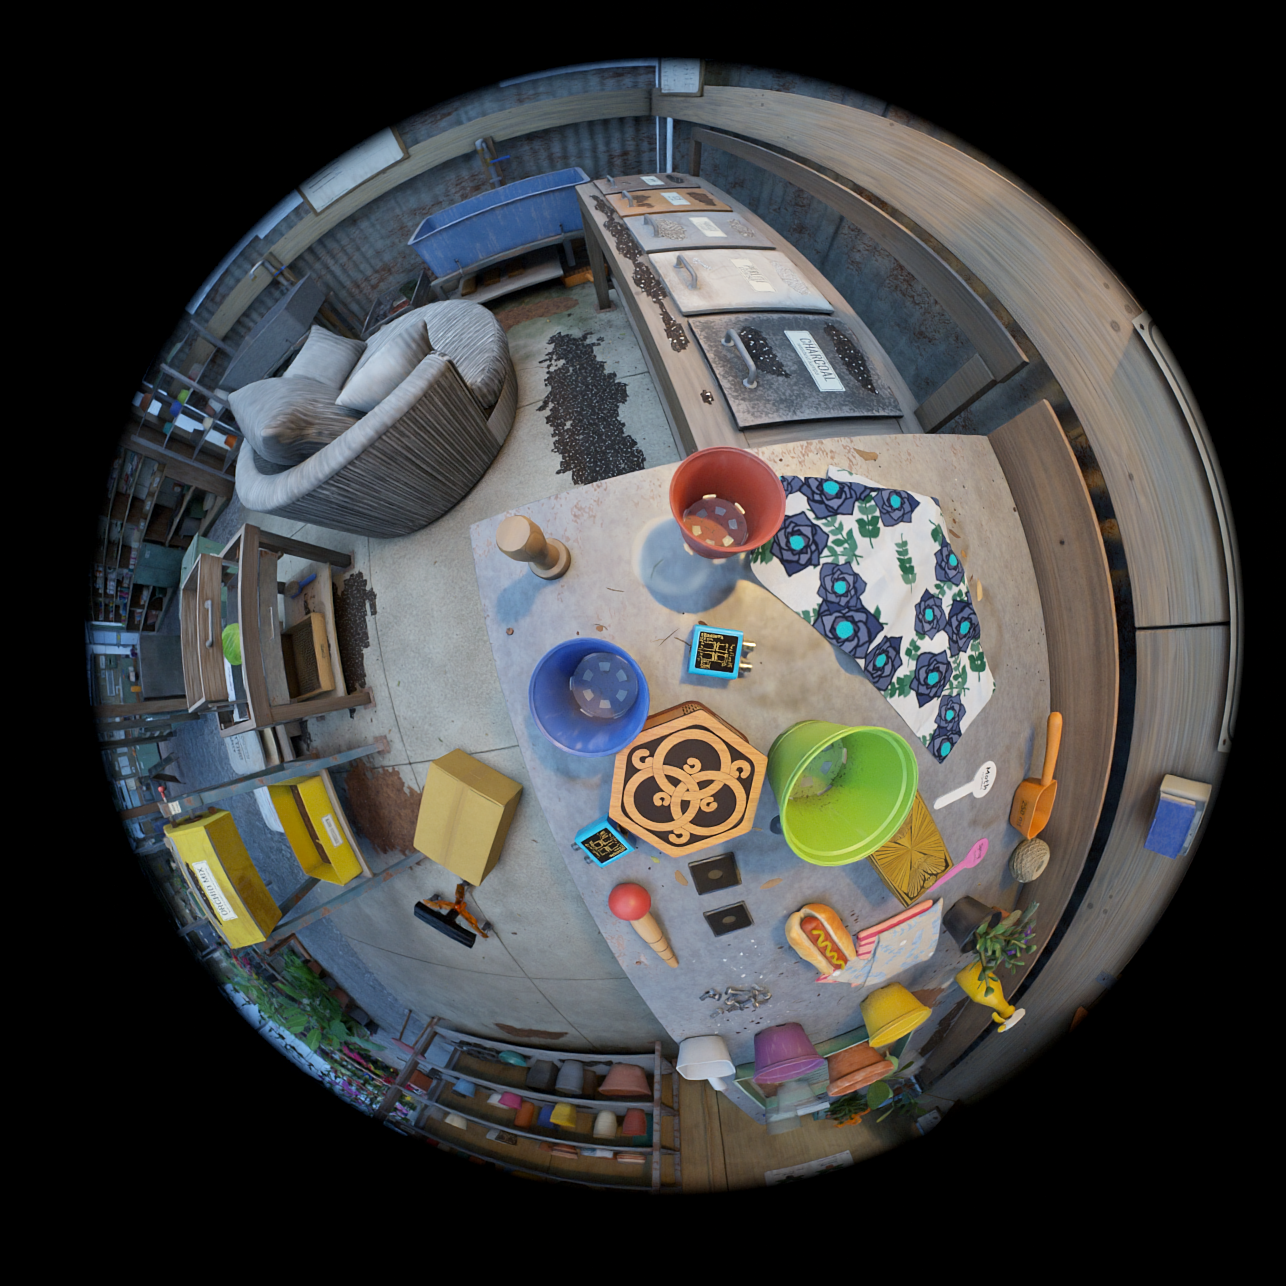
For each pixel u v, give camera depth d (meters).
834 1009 0.310
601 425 1.218
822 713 0.330
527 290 1.259
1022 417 0.259
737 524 0.336
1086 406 0.146
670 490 0.256
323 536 1.208
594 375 1.228
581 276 1.207
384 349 0.538
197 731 1.153
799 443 0.341
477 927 1.049
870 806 0.259
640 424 1.221
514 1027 1.098
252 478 0.508
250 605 0.610
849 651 0.315
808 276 0.482
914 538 0.315
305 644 1.050
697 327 0.453
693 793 0.268
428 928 1.135
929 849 0.272
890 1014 0.234
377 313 0.958
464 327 0.830
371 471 0.686
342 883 0.722
